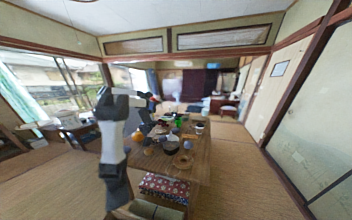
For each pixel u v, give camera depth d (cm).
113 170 36.2
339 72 77.4
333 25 85.3
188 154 59.7
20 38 147.5
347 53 74.5
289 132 113.9
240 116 254.6
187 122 106.5
